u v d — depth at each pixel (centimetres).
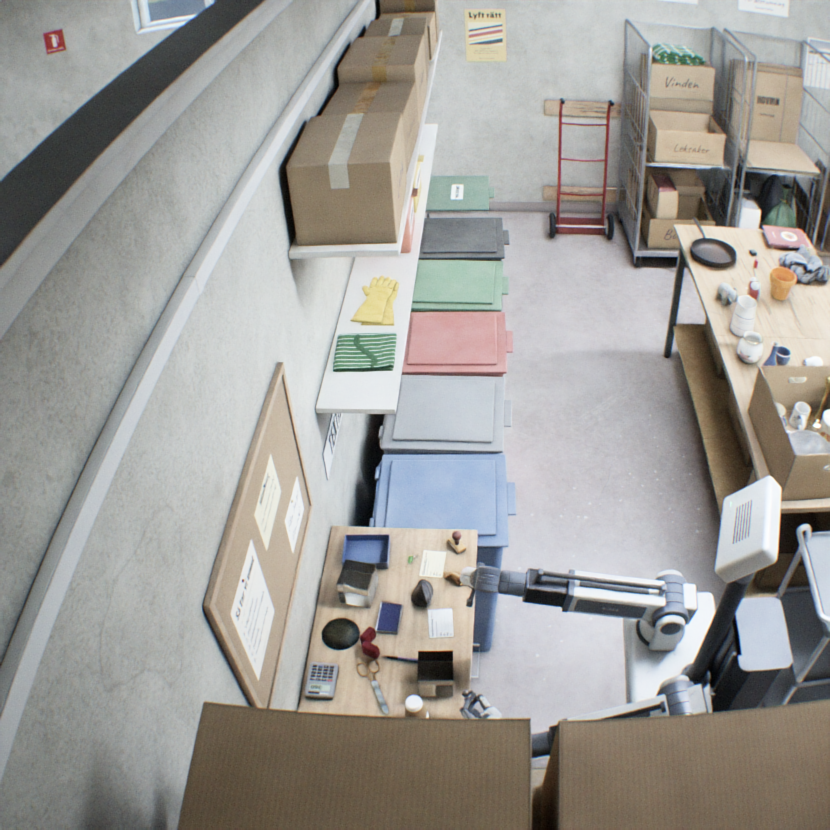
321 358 252.6
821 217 565.1
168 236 128.0
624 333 495.4
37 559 86.7
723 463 370.8
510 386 463.1
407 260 304.9
